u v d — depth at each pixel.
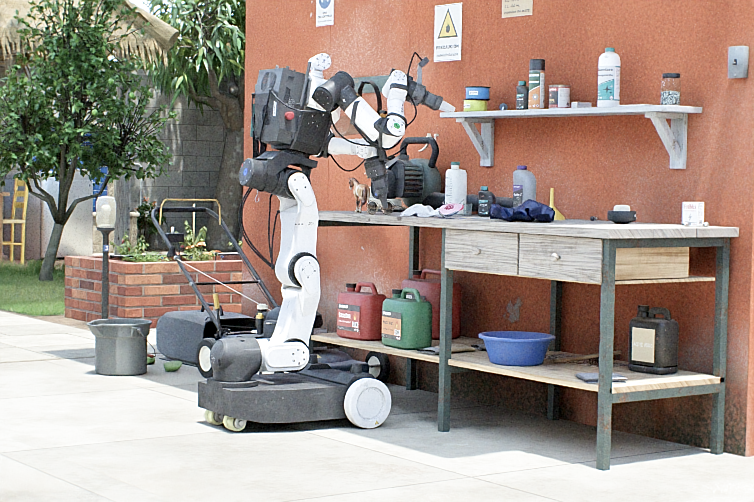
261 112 6.110
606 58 5.971
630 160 6.076
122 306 9.671
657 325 5.656
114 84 12.891
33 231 16.427
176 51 18.348
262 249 8.353
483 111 6.500
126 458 5.368
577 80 6.316
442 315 6.025
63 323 9.950
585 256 5.351
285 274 6.125
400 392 7.114
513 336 6.068
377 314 6.626
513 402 6.672
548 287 6.479
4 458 5.325
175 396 6.853
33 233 16.428
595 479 5.156
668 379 5.551
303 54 7.992
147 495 4.767
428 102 6.117
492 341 5.855
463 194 6.542
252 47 8.407
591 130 6.253
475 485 5.018
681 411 5.874
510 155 6.666
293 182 6.058
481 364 5.884
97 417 6.236
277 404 5.932
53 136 12.655
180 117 19.512
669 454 5.650
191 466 5.246
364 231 7.568
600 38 6.203
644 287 6.024
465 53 6.907
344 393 6.076
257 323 7.350
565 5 6.368
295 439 5.814
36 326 9.688
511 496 4.857
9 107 12.622
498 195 6.735
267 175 6.018
